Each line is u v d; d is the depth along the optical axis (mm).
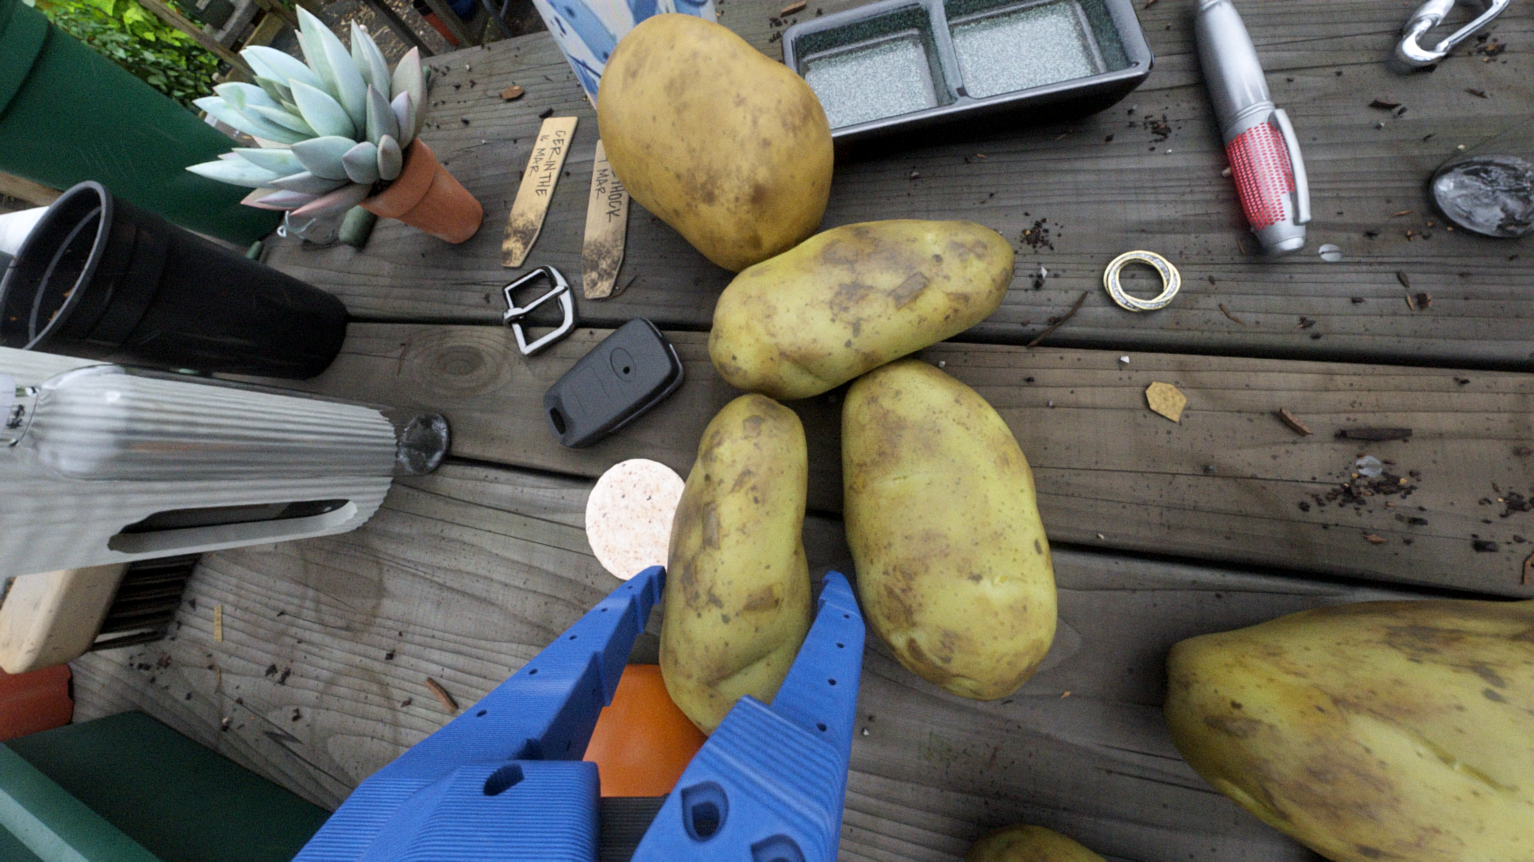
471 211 191
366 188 149
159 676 190
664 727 101
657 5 115
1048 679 111
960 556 82
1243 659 81
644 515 145
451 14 1182
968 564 81
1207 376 117
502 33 1523
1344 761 63
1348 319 111
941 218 146
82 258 151
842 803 51
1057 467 122
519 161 202
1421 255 110
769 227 115
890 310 93
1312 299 114
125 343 138
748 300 104
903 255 94
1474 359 105
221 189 213
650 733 98
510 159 203
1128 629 109
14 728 183
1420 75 119
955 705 115
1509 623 63
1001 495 85
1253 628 90
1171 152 132
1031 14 141
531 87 212
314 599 176
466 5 1313
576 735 64
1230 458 112
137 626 184
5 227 526
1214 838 96
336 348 203
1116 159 136
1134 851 99
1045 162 141
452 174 212
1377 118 119
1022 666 78
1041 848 85
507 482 164
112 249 126
